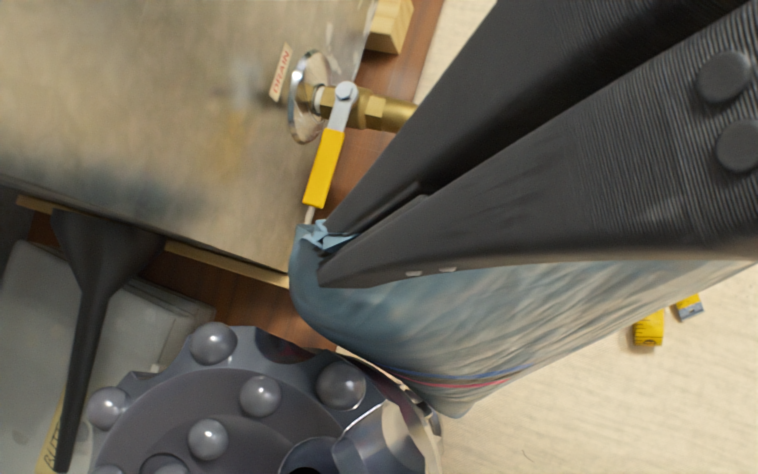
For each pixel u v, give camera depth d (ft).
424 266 0.295
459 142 0.259
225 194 1.258
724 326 1.500
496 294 0.535
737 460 1.482
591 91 0.225
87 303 1.604
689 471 1.514
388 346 0.626
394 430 0.787
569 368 1.603
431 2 1.760
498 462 1.648
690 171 0.173
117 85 0.890
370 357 0.757
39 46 0.742
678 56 0.174
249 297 1.901
